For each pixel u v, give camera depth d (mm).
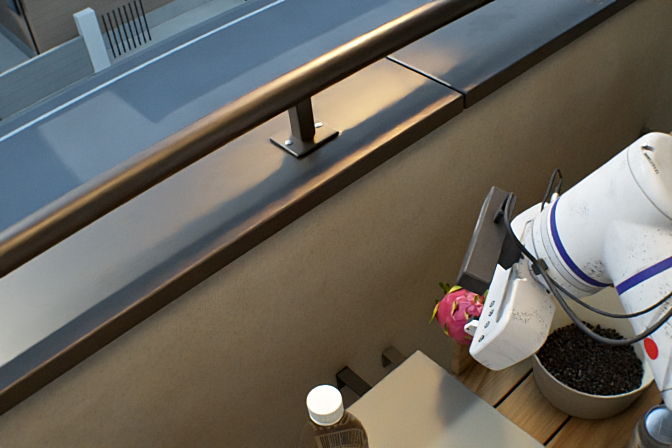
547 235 627
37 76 15005
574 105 1278
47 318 714
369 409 840
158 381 829
